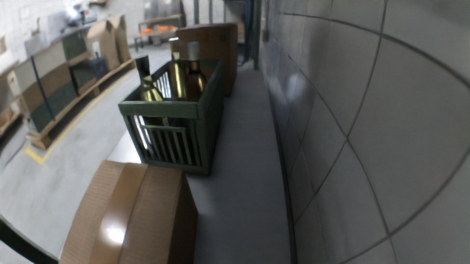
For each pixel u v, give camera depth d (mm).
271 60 957
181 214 214
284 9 584
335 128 250
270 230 305
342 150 223
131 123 337
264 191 382
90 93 1205
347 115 214
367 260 111
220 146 499
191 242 253
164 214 185
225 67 650
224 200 362
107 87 1404
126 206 182
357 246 139
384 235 100
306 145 385
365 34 150
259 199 365
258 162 453
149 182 220
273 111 849
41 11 869
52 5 1057
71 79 876
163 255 144
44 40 985
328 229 224
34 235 232
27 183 401
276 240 287
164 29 2507
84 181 550
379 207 124
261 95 756
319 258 224
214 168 434
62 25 1480
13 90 369
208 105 337
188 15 2878
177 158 436
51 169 545
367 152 161
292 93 525
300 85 444
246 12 1384
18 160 486
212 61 523
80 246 117
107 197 186
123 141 498
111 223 157
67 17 1530
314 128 343
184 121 442
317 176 306
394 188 105
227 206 351
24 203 304
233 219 326
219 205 352
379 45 130
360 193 163
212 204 353
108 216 164
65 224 361
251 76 938
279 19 694
